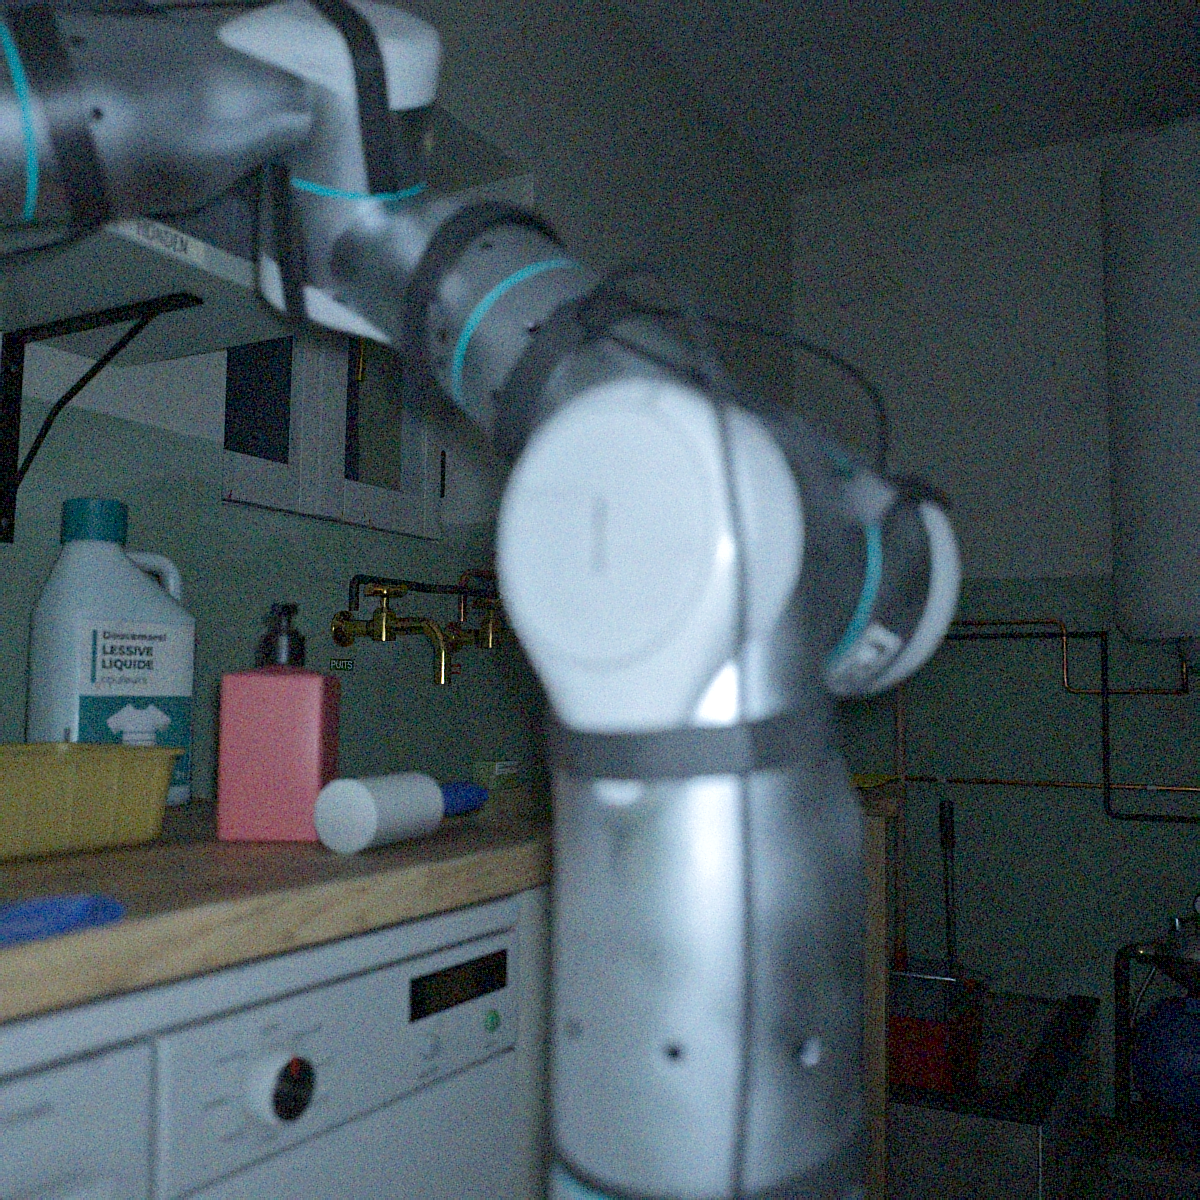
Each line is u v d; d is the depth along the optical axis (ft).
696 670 1.376
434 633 5.128
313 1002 2.467
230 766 2.912
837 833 1.454
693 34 8.420
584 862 1.477
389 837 2.808
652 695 1.390
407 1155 2.741
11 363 3.950
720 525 1.340
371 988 2.631
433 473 6.947
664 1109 1.381
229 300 3.601
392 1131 2.697
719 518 1.341
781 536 1.393
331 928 2.303
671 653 1.372
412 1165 2.756
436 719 6.052
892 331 10.597
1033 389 9.968
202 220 3.418
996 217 10.216
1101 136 9.825
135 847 2.771
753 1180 1.366
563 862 1.531
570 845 1.510
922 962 8.831
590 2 7.741
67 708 3.488
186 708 3.779
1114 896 9.365
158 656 3.694
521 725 6.750
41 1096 1.897
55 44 1.894
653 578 1.385
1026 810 9.746
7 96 1.864
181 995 2.163
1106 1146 8.617
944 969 8.749
